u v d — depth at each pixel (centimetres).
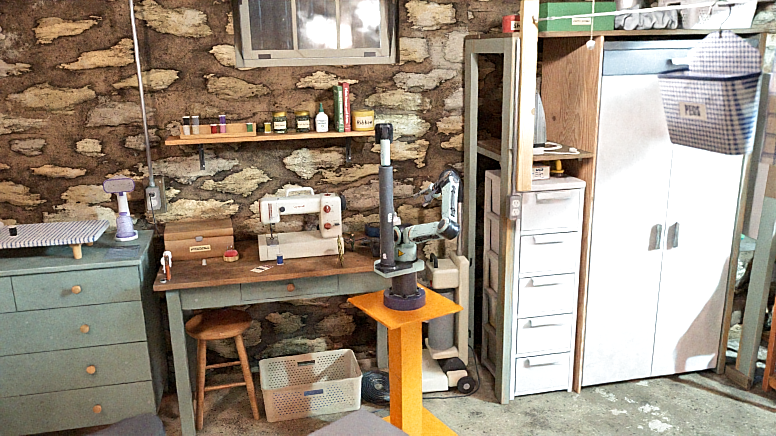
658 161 291.5
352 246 296.7
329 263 281.1
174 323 267.8
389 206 237.4
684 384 321.1
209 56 300.7
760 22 355.7
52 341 264.8
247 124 293.6
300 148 319.7
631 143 286.3
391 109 324.2
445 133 334.6
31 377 266.7
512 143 273.8
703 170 297.8
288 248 286.3
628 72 277.4
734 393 312.0
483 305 336.0
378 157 329.6
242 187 317.4
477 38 300.6
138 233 300.8
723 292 317.9
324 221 289.6
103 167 302.6
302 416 298.0
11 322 259.4
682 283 311.2
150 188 297.4
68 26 283.0
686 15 284.4
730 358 346.5
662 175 293.8
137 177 305.9
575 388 316.8
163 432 161.6
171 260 288.3
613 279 302.2
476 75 313.8
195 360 319.8
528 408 302.8
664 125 287.6
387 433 168.9
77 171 299.4
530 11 257.2
